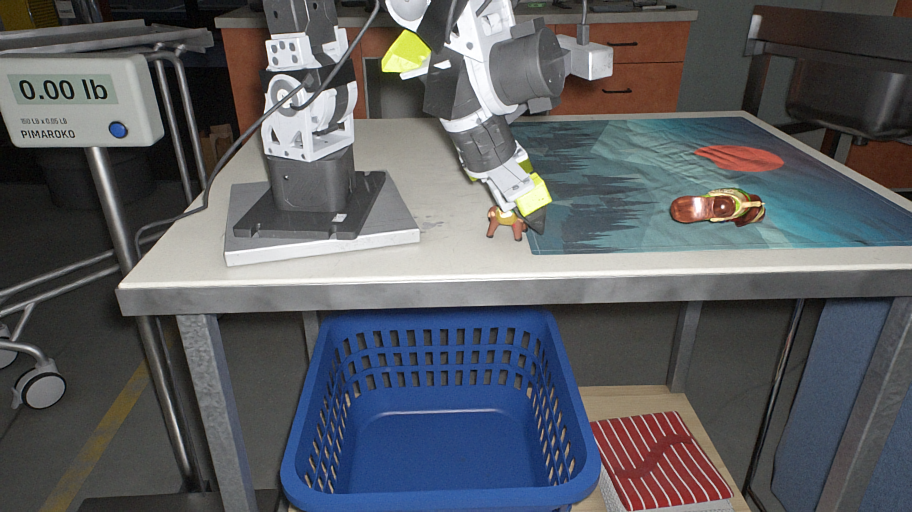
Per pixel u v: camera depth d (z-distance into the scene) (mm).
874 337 1002
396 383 1266
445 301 598
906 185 2810
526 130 1014
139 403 1747
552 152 911
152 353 1225
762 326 2053
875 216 693
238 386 1804
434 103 547
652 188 778
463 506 802
